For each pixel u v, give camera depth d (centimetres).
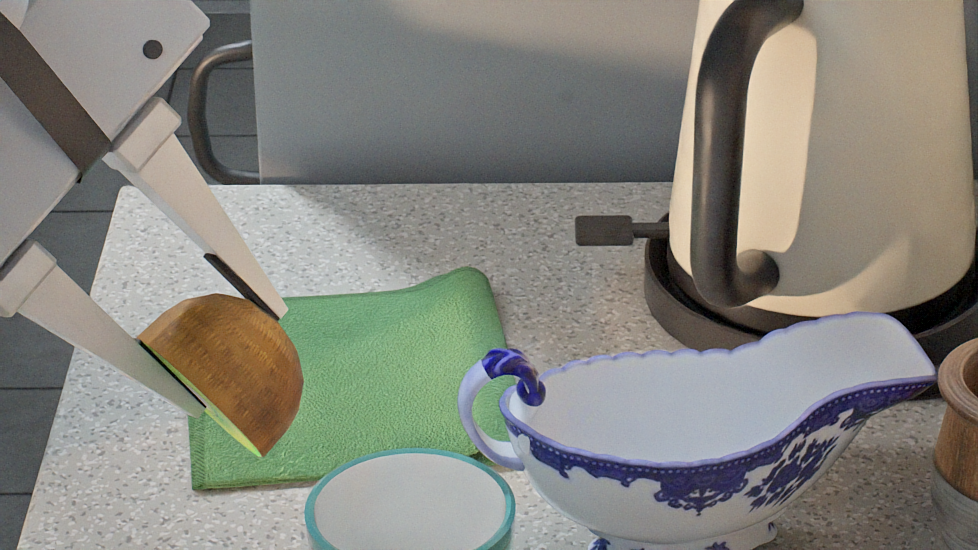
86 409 130.5
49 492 124.3
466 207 148.6
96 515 122.6
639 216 147.6
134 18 82.0
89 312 82.7
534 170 153.4
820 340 120.5
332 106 151.6
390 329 135.9
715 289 126.4
